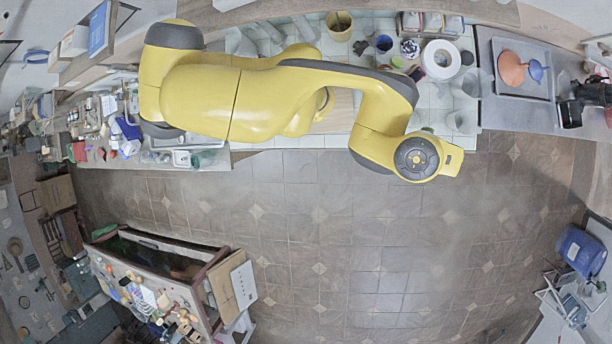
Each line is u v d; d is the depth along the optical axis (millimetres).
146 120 331
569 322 920
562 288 1366
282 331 2458
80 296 2721
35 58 483
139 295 1749
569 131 651
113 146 1072
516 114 727
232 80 276
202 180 2148
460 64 711
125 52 872
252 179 2025
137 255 2146
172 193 2282
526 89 684
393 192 1791
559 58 585
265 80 291
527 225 1561
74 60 467
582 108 566
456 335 1994
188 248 2178
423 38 765
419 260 1877
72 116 1342
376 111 367
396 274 1956
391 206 1821
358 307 2133
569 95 611
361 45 799
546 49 582
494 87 722
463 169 1620
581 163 1258
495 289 1768
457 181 1653
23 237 1962
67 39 382
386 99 354
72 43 380
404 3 406
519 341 1829
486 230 1676
